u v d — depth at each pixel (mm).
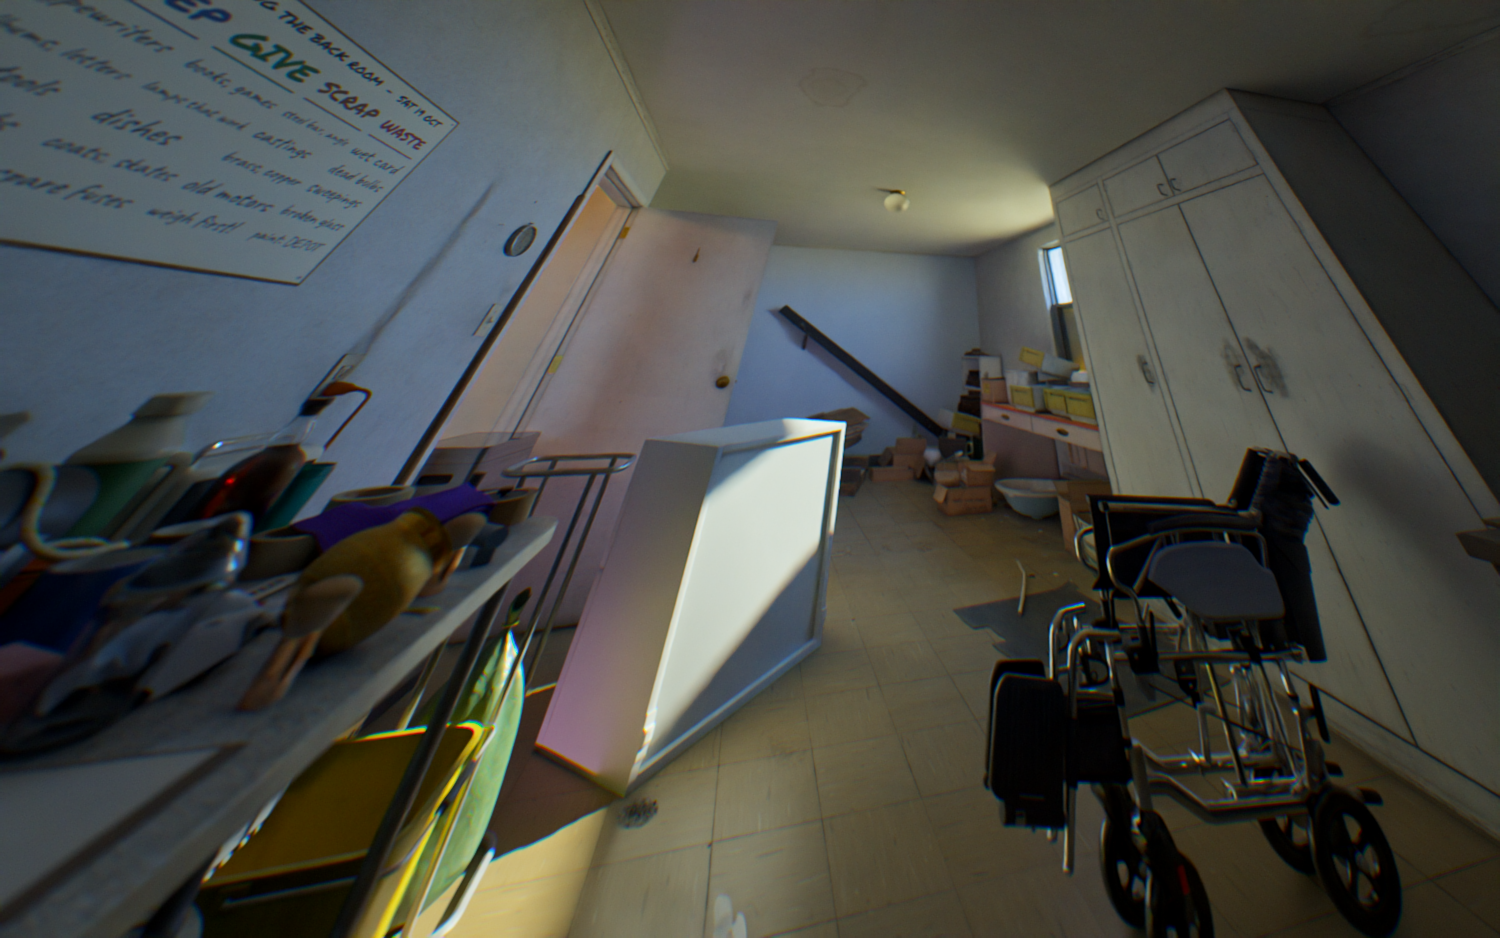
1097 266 2645
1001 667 942
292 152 806
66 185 566
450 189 1206
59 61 537
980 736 1219
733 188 3508
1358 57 1895
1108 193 2707
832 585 2001
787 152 2865
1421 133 1868
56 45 533
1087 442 2423
